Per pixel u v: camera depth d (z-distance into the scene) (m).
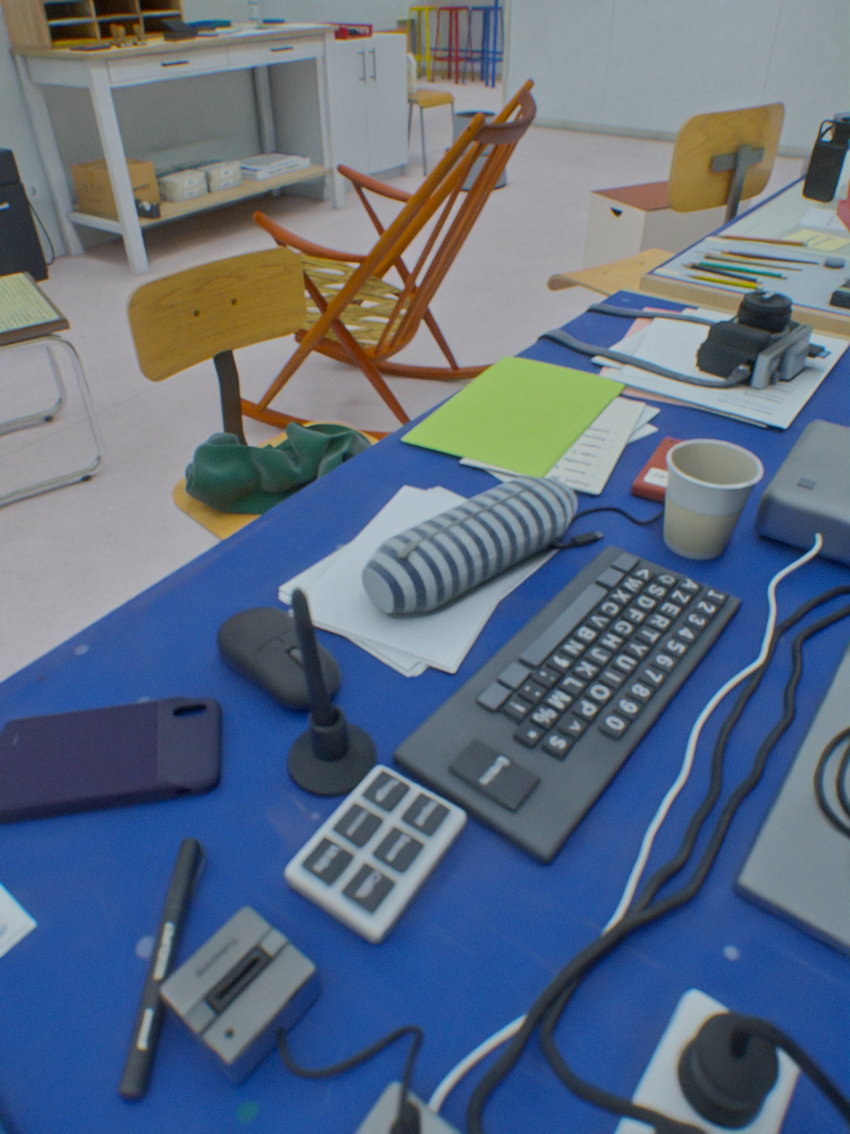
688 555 0.700
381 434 2.375
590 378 0.976
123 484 2.233
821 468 0.712
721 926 0.439
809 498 0.676
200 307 1.315
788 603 0.652
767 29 5.217
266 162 4.308
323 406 2.590
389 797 0.485
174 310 1.277
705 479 0.714
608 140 6.051
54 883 0.465
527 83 2.162
